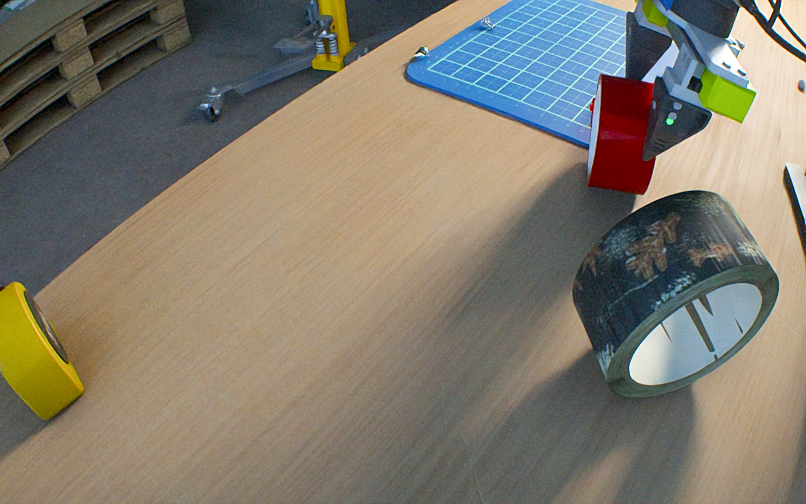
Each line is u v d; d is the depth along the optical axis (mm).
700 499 248
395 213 412
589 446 281
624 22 613
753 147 445
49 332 308
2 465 280
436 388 314
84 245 1666
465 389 312
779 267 349
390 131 482
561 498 263
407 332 342
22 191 1912
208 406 314
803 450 250
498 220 401
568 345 326
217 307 364
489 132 472
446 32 607
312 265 383
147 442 298
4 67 1836
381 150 464
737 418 277
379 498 272
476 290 360
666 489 257
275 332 348
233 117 2081
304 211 421
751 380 293
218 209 430
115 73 2491
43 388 289
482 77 529
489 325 341
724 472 256
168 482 281
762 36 620
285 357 335
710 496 248
